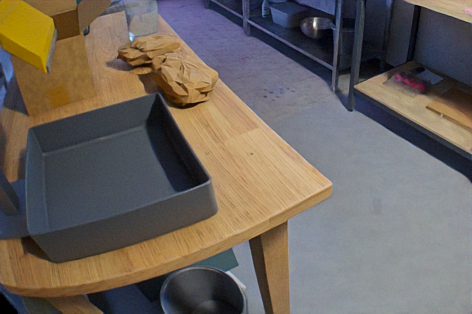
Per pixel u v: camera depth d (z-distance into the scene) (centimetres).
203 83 63.4
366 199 148.0
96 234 27.5
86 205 35.0
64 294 20.8
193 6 446.5
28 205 25.4
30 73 50.4
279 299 64.1
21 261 19.9
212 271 84.6
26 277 17.8
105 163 44.2
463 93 197.9
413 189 152.9
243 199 42.6
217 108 63.9
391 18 264.7
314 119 212.2
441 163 170.4
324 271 109.1
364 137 195.3
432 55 239.2
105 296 77.3
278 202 42.5
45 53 26.3
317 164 172.2
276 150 53.3
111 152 47.0
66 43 55.7
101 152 46.4
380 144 188.8
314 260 114.4
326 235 127.4
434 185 154.4
